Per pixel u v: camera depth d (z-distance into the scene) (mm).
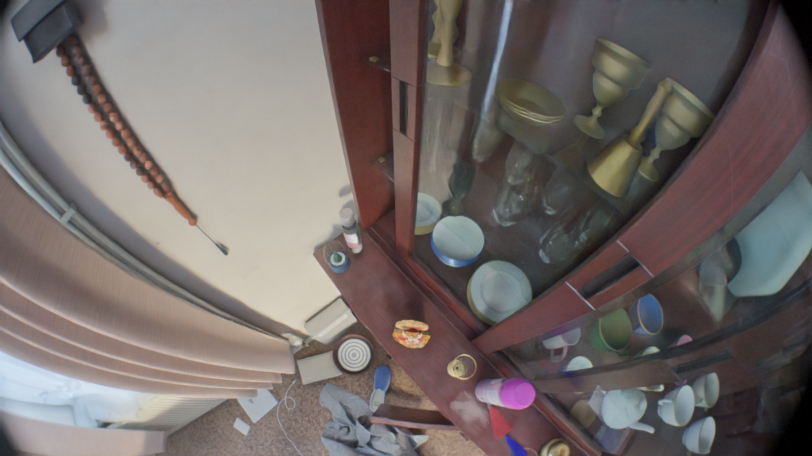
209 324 527
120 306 263
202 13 233
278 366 822
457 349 634
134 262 364
